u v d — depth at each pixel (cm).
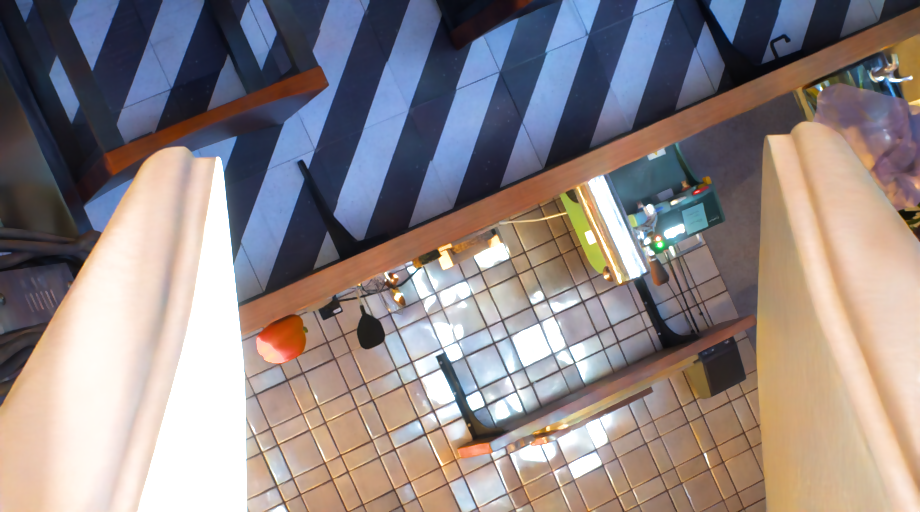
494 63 446.5
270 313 388.3
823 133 9.1
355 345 715.4
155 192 8.9
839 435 7.9
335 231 427.7
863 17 474.6
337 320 714.5
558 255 741.3
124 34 422.8
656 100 457.1
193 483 8.2
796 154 9.1
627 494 740.2
